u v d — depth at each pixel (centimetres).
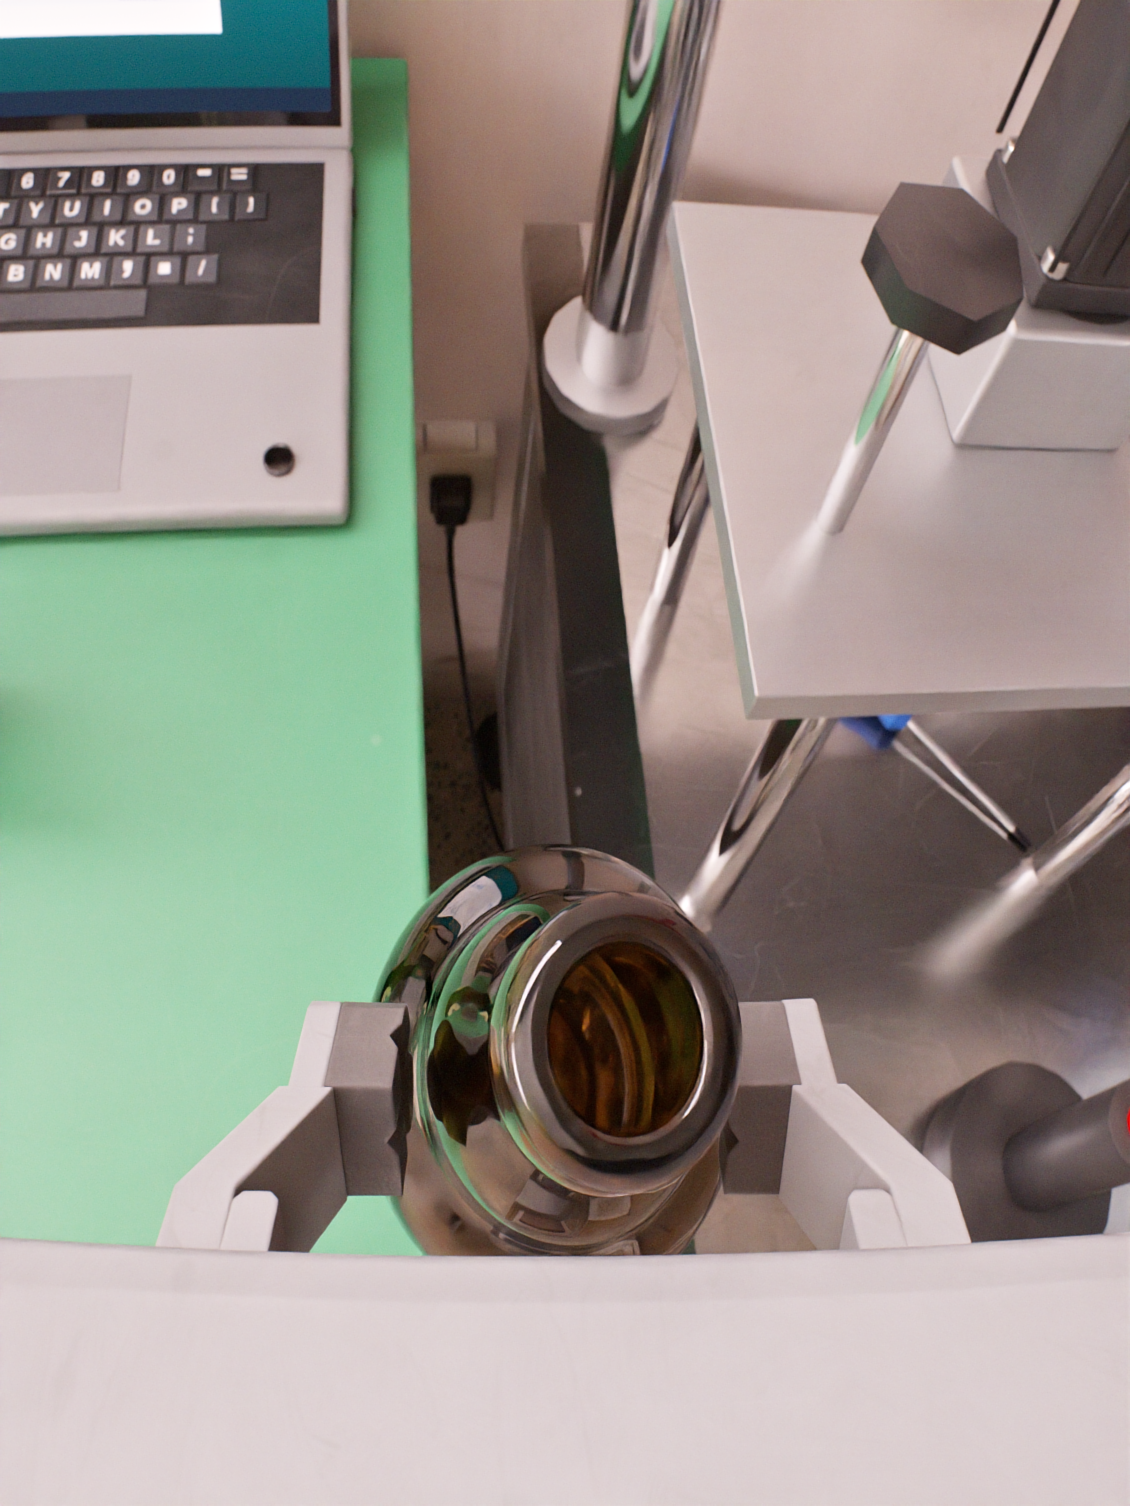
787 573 39.0
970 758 63.5
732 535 39.3
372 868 48.2
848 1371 10.2
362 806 49.2
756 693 37.0
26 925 45.2
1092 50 33.3
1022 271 38.3
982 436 41.9
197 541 53.4
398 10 68.8
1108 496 42.5
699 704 62.6
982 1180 50.6
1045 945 59.5
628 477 68.1
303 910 47.1
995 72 76.1
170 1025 44.5
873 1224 12.5
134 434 53.4
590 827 61.8
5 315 55.2
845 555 39.6
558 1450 9.7
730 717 62.5
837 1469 9.5
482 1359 10.4
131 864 46.8
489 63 72.6
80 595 51.5
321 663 51.7
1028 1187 48.9
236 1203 12.8
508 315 91.2
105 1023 44.1
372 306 60.5
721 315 43.4
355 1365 10.3
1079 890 61.1
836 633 38.3
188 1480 9.4
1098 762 64.6
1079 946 59.8
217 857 47.5
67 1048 43.5
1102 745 65.1
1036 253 37.5
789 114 78.0
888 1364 10.3
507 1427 9.8
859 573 39.4
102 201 59.0
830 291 44.8
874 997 57.2
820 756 62.3
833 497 38.5
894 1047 56.3
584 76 74.1
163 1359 10.3
